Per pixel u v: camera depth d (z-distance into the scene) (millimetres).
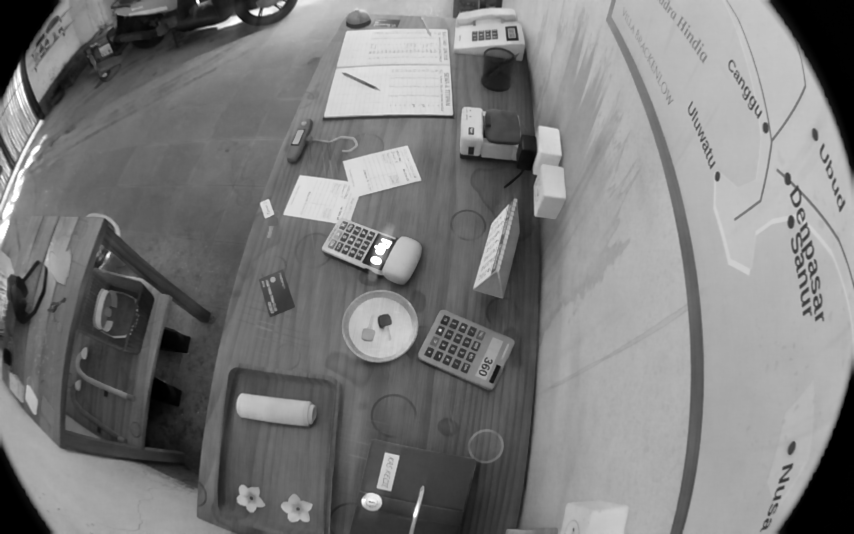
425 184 876
